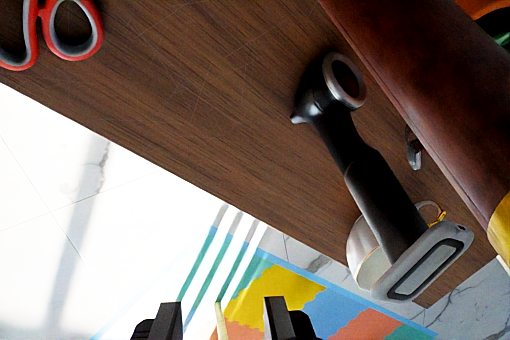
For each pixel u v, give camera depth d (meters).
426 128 0.249
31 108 1.250
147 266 1.746
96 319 1.839
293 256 1.975
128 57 0.407
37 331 1.778
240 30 0.423
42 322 1.757
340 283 2.207
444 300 2.629
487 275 2.604
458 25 0.256
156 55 0.413
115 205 1.530
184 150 0.483
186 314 1.982
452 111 0.234
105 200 1.505
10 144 1.293
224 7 0.406
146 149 0.469
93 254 1.629
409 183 0.625
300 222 0.606
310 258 2.019
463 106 0.231
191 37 0.413
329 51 0.464
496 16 0.417
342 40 0.461
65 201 1.461
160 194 1.559
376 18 0.282
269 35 0.434
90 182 1.447
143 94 0.432
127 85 0.422
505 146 0.213
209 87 0.448
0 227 1.447
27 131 1.285
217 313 1.963
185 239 1.721
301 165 0.546
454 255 0.352
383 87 0.284
